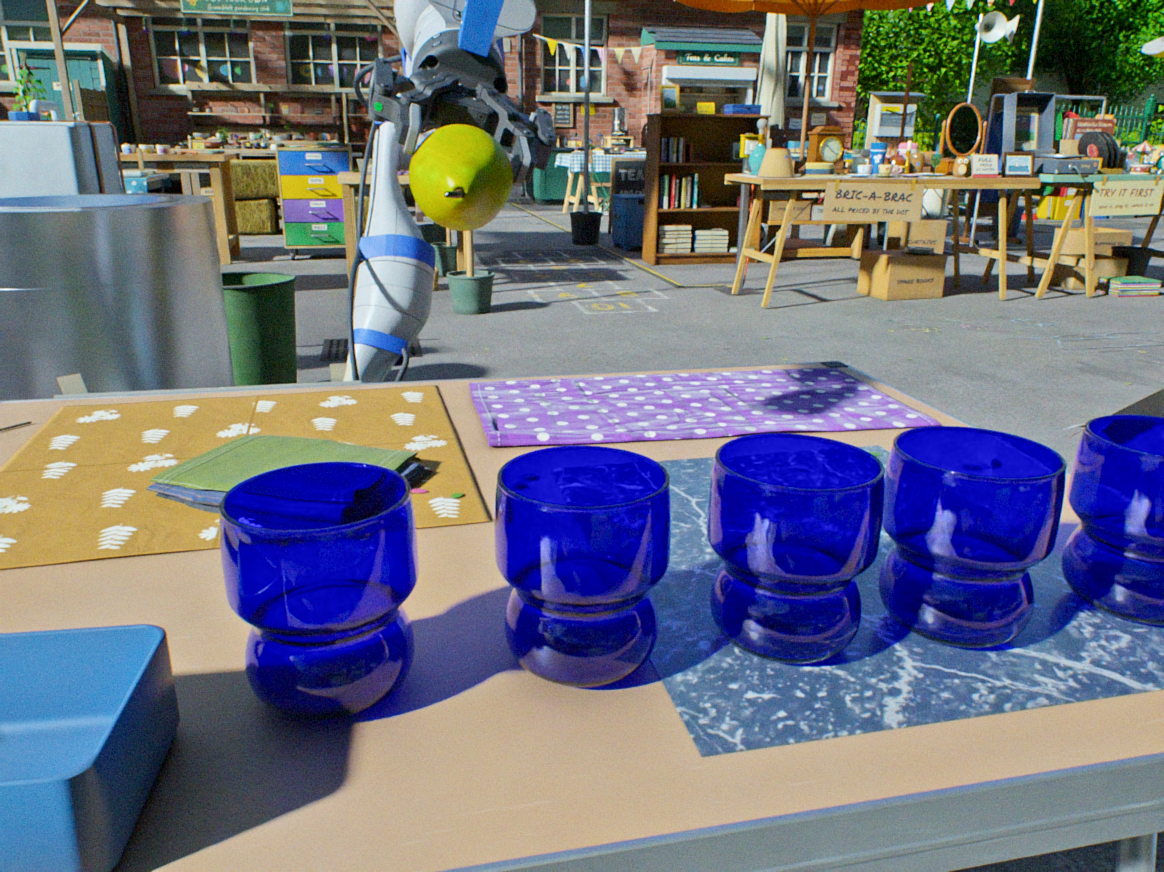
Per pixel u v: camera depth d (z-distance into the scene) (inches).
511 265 267.71
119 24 442.55
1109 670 17.45
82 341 63.66
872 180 197.03
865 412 33.41
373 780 14.33
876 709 16.18
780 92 377.99
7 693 15.00
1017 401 133.46
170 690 14.87
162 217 65.33
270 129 472.56
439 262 245.12
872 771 14.64
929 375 147.70
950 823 14.31
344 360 153.81
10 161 78.52
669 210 266.26
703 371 39.57
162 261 65.92
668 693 16.60
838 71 533.75
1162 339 176.29
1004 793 14.36
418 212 397.91
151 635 15.02
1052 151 219.18
